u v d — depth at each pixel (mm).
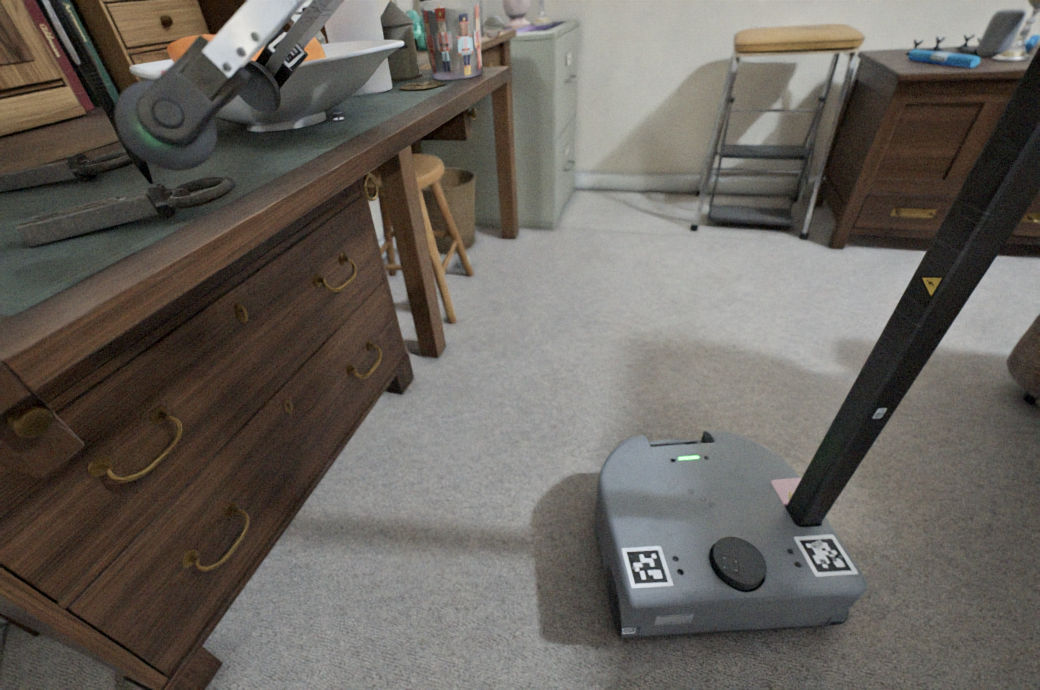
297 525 973
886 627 741
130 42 736
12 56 601
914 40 1491
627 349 1332
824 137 1901
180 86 205
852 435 591
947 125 1376
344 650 780
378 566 889
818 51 1454
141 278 250
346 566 895
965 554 818
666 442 925
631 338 1370
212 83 210
